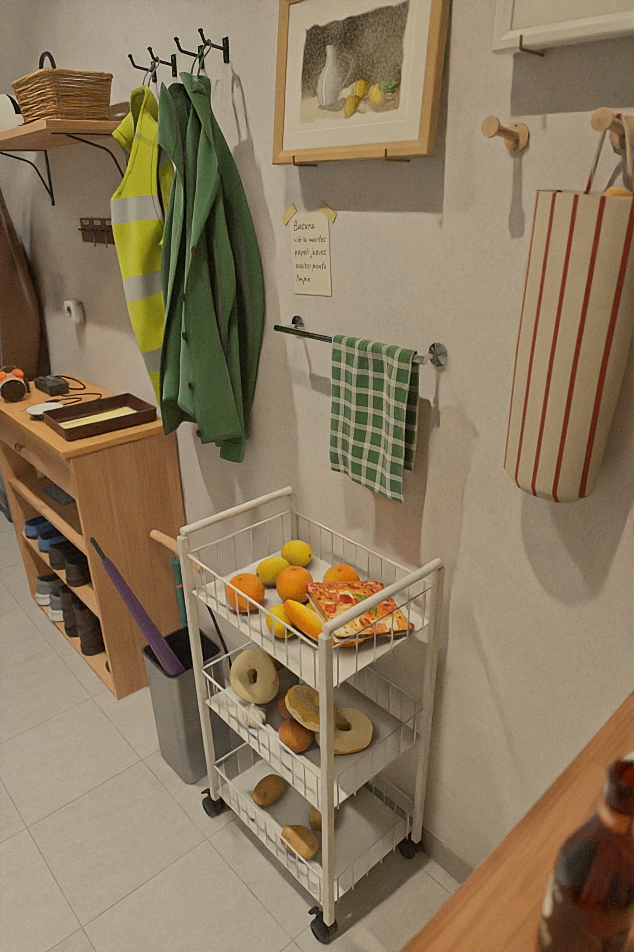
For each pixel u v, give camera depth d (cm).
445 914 51.5
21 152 210.5
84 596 197.4
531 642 107.7
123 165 162.7
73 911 136.6
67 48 167.6
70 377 224.1
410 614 122.8
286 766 126.2
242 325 140.5
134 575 187.4
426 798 143.3
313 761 127.3
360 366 111.1
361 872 135.6
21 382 198.2
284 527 154.6
